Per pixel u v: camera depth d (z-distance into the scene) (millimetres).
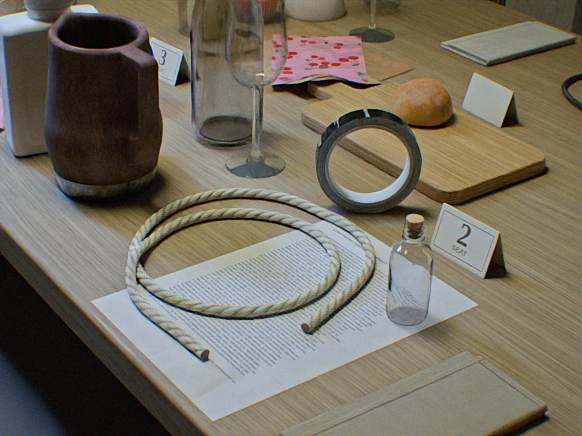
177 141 1326
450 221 1096
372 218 1168
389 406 872
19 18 1231
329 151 1140
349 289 1026
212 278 1056
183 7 1777
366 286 1050
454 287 1052
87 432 1269
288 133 1352
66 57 1111
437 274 1072
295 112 1409
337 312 1010
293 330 983
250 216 1157
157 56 1503
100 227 1139
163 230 1118
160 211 1150
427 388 893
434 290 1046
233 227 1145
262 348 958
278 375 925
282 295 1033
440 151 1275
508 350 962
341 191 1170
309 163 1280
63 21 1166
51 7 1211
